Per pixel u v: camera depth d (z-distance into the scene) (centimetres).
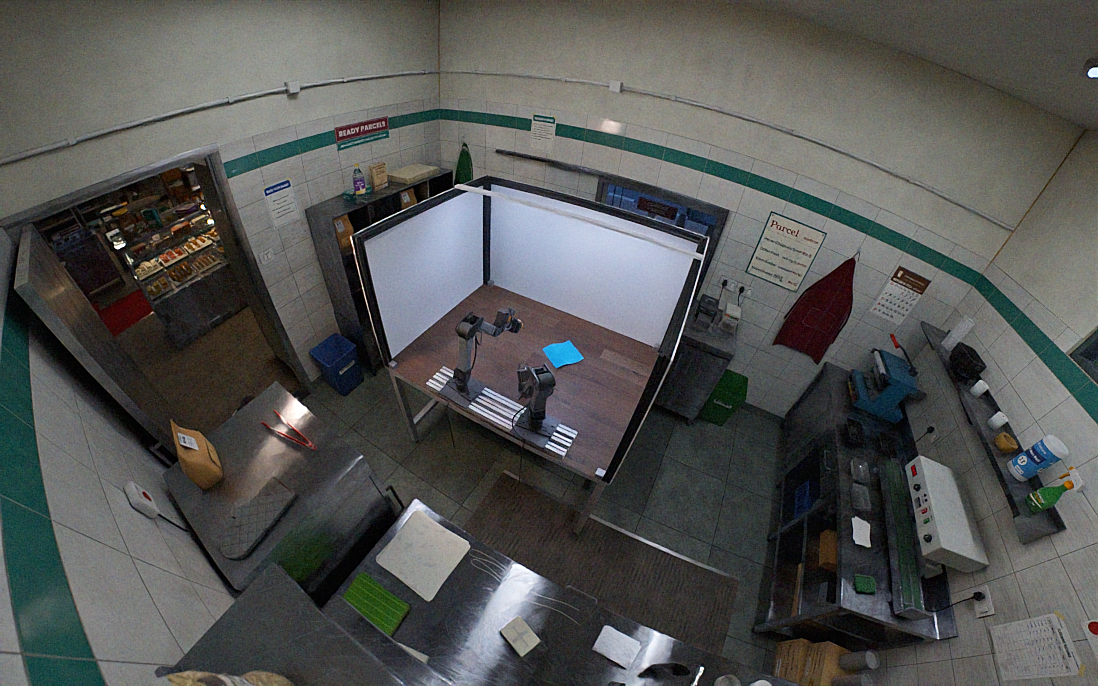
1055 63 57.8
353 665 37.3
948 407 152.1
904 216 164.4
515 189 213.6
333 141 212.1
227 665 32.4
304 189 208.7
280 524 86.2
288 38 149.8
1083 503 63.0
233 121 147.2
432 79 262.0
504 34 222.5
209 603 56.2
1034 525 72.5
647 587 191.4
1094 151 80.3
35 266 61.8
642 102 212.5
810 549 164.0
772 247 221.9
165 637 34.9
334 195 233.0
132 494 59.6
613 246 209.7
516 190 218.3
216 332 318.1
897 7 79.9
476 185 211.4
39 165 76.6
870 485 158.7
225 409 250.6
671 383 269.5
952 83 113.7
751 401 300.9
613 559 205.2
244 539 78.4
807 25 138.7
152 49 96.1
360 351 287.3
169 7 93.0
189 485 87.1
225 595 66.7
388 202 257.9
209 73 123.8
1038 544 72.9
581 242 218.5
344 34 177.9
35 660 15.5
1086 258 82.7
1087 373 75.8
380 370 309.0
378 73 216.0
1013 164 113.2
